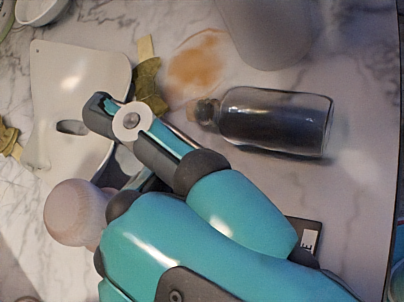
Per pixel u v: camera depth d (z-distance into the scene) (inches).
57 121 11.48
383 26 7.19
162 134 3.02
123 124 3.08
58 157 12.06
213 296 2.36
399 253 30.90
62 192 7.95
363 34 7.48
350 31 7.63
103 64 10.75
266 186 9.05
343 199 8.13
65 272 12.50
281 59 8.61
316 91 8.25
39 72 11.39
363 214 7.91
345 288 2.35
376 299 7.85
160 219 2.64
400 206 35.31
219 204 2.57
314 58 8.18
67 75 11.48
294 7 8.28
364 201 7.88
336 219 8.24
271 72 8.78
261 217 2.49
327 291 2.26
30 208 13.35
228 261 2.40
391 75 7.27
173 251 2.54
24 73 13.62
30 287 13.42
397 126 7.35
